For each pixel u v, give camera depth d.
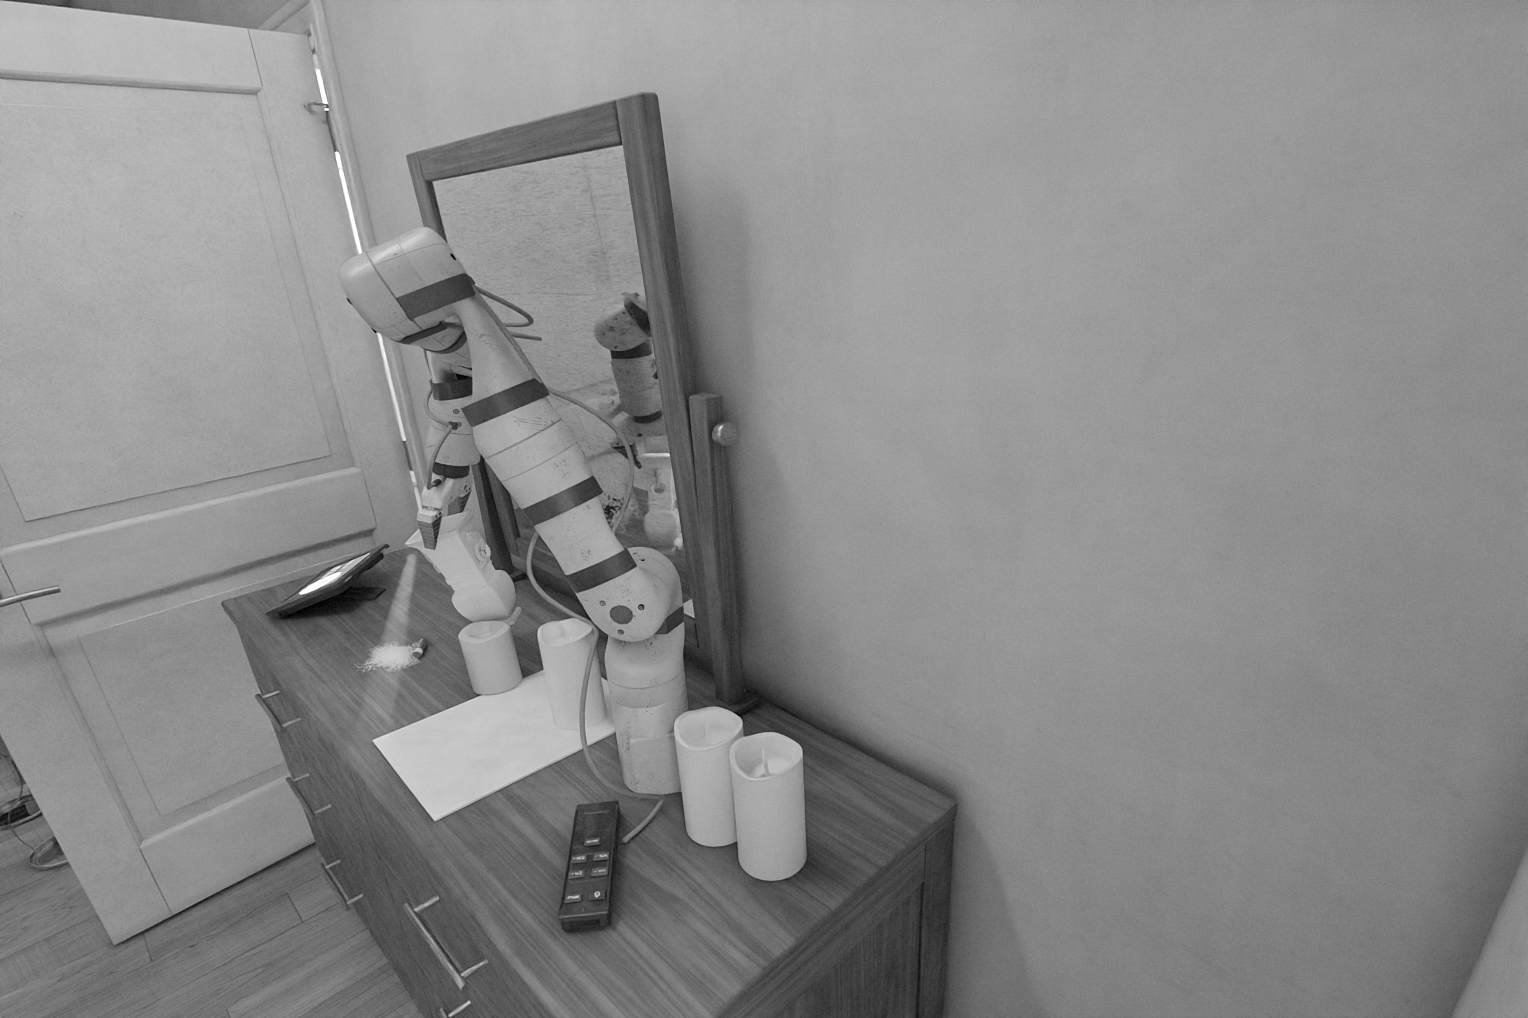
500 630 1.190
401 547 2.016
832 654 1.050
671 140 0.962
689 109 0.924
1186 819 0.751
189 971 1.681
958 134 0.699
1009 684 0.853
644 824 0.915
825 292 0.865
